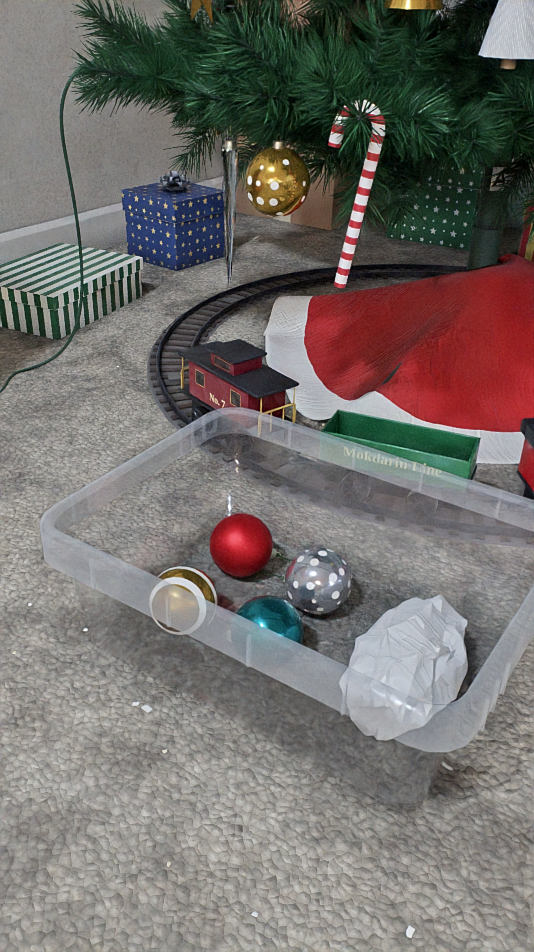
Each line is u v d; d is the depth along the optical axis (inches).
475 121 29.72
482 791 22.94
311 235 72.69
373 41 28.32
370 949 19.18
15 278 51.55
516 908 20.10
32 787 22.65
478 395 41.71
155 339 50.84
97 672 26.42
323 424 41.55
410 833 21.76
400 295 48.17
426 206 69.64
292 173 28.38
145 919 19.63
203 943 19.18
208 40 37.53
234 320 54.03
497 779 23.29
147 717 24.87
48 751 23.69
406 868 20.91
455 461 31.80
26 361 47.50
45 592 29.76
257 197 28.86
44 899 19.97
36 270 53.06
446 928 19.64
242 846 21.28
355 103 26.03
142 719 24.80
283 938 19.32
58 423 40.96
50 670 26.46
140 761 23.48
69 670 26.47
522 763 23.79
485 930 19.62
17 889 20.17
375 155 26.66
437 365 41.91
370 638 24.29
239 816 22.02
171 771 23.22
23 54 55.98
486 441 40.24
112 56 36.05
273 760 23.61
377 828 21.85
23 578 30.42
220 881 20.47
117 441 39.58
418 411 40.99
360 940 19.34
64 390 44.27
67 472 36.94
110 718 24.81
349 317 50.28
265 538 29.79
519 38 24.98
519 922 19.80
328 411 42.58
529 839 21.70
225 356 36.29
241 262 65.20
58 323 49.98
